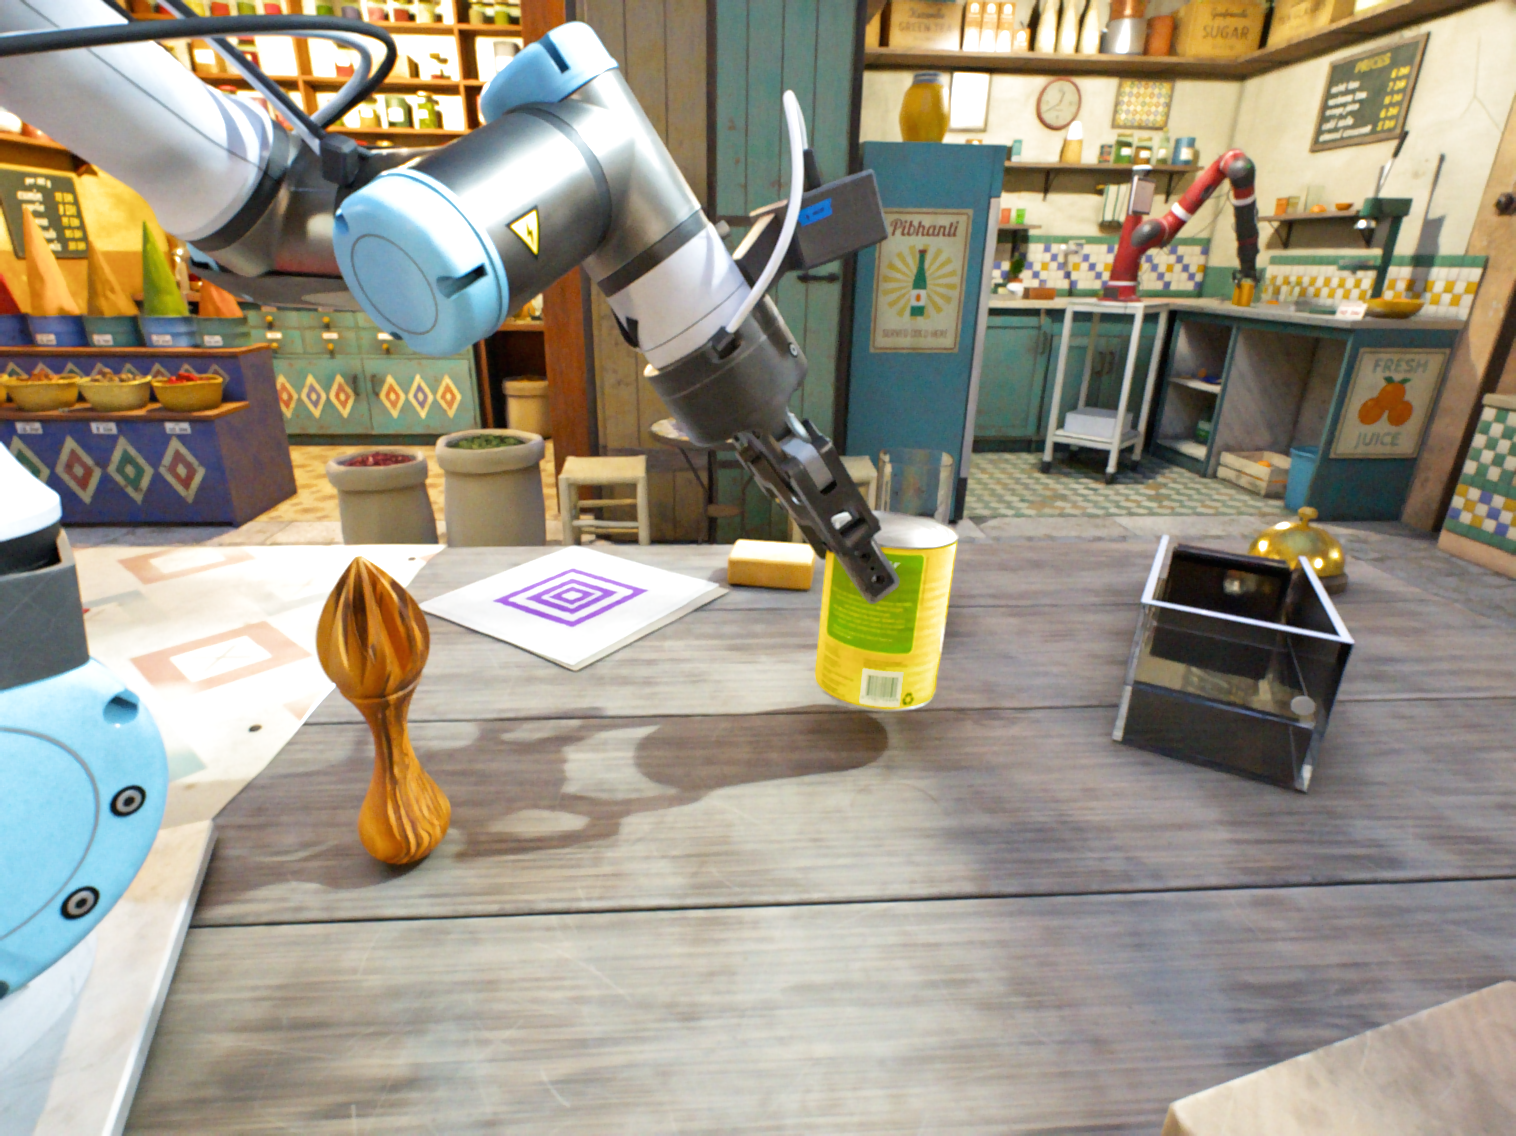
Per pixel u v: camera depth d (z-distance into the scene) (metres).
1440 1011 0.244
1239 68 4.391
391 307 0.296
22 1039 0.286
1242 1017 0.322
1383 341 3.275
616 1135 0.275
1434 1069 0.227
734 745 0.496
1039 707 0.547
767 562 0.721
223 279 0.351
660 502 3.103
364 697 0.354
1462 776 0.476
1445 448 3.368
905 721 0.525
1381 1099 0.218
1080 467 4.433
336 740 0.496
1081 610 0.696
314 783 0.455
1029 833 0.424
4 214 3.461
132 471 3.155
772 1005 0.324
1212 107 4.605
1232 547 0.856
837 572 0.461
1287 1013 0.324
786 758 0.484
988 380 4.542
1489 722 0.533
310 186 0.313
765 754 0.488
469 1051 0.304
